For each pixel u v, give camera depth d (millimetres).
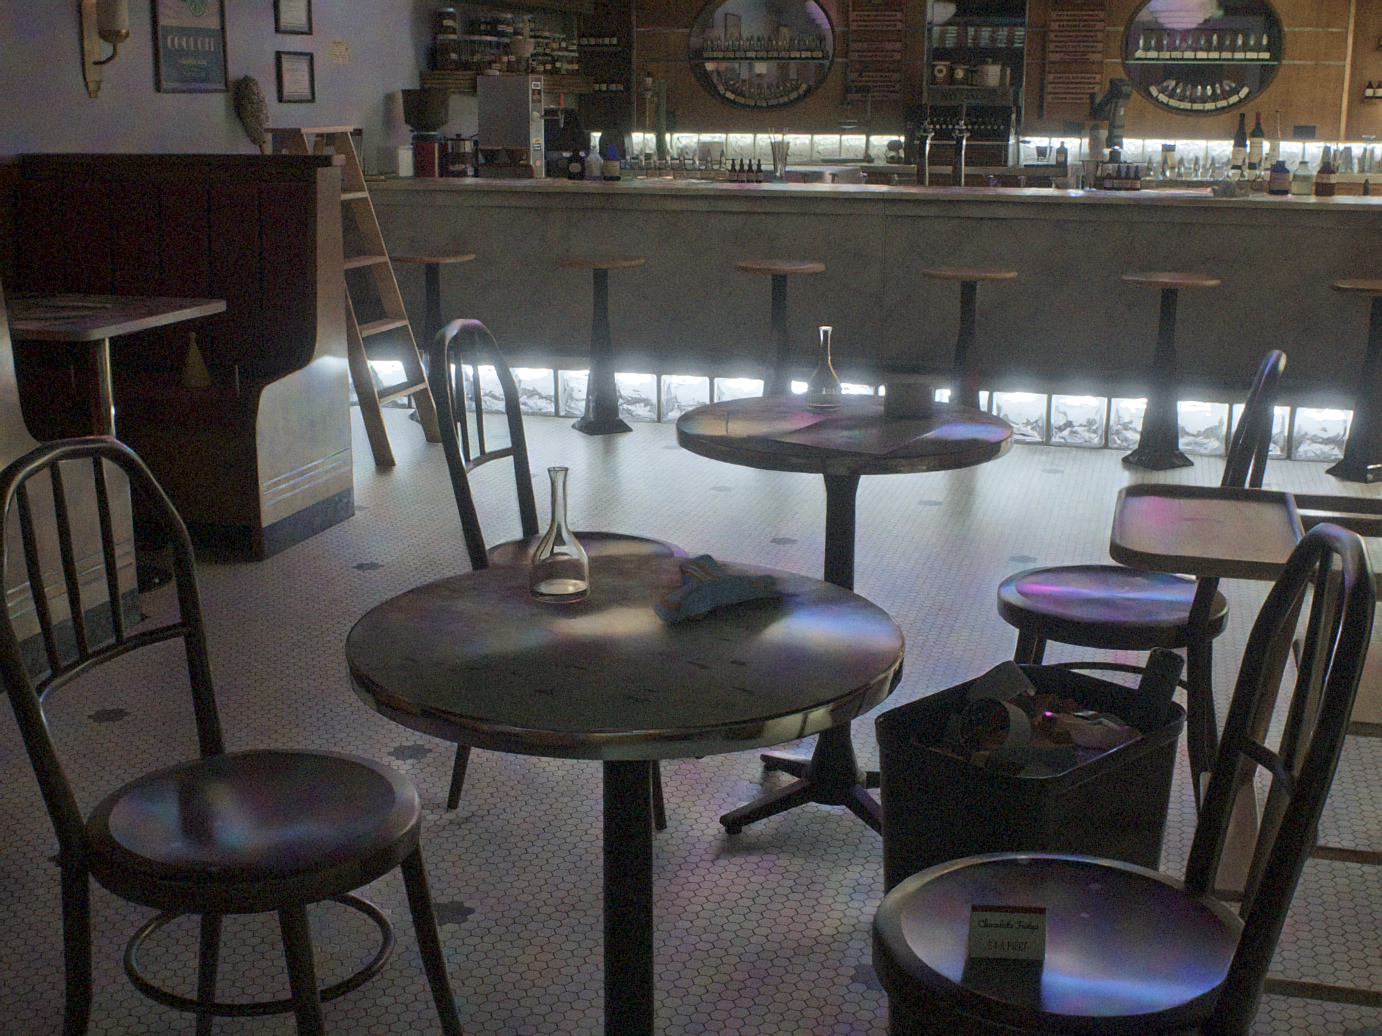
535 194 6973
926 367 6681
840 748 3072
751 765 3332
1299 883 2826
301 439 4943
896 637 1769
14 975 2507
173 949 2592
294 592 4485
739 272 6822
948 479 5858
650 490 5674
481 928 2669
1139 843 2207
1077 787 2062
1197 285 5805
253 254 5053
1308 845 1459
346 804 2031
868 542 5018
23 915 2694
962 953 1680
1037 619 2797
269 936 2636
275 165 5031
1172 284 5802
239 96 6492
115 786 3209
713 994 2474
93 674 3835
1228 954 1670
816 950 2604
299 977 1856
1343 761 3354
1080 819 2085
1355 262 6162
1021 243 6484
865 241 6650
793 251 6740
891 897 1795
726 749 1532
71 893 1913
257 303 5079
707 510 5401
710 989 2488
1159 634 2726
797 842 2986
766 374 6451
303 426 4949
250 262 5060
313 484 5029
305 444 4969
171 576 4597
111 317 4264
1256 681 1785
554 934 2651
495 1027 2381
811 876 2854
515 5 8741
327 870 1862
